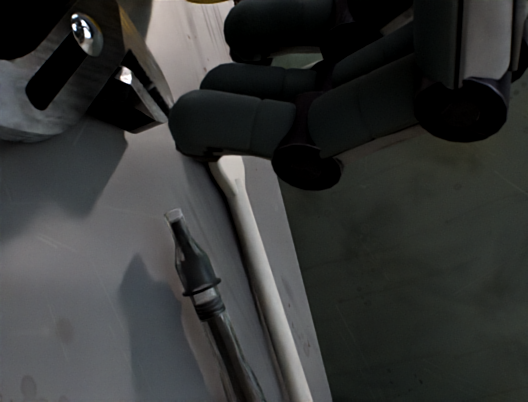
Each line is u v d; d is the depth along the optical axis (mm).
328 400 374
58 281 227
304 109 152
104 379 233
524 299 520
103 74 250
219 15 393
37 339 213
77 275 236
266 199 378
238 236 337
